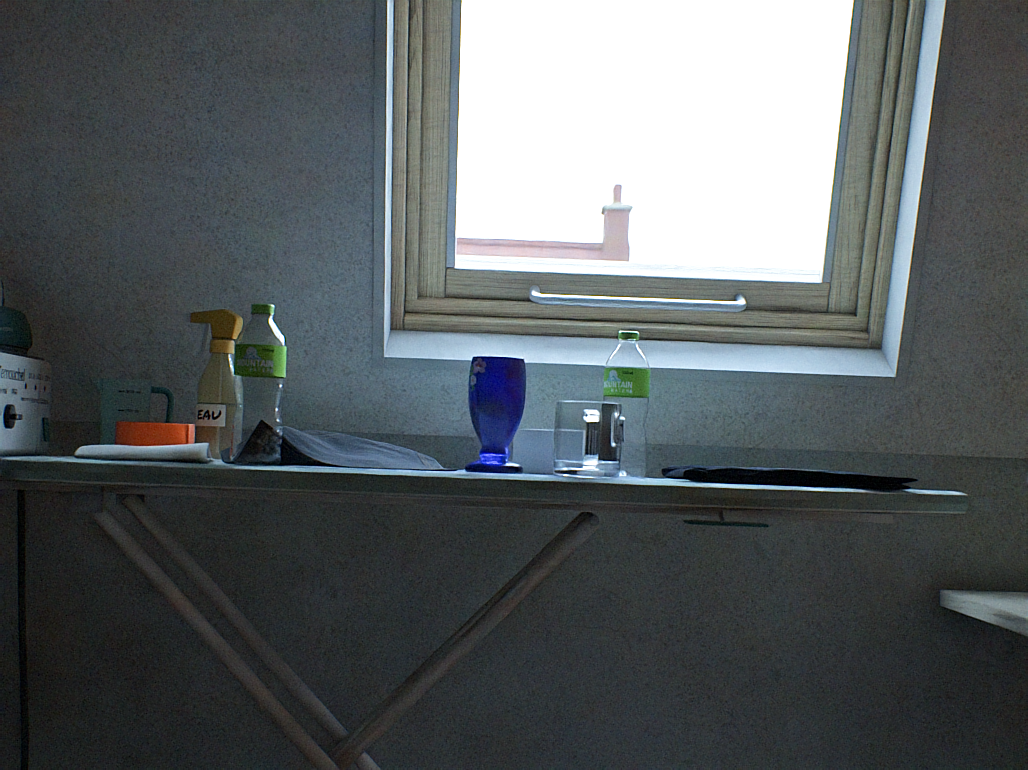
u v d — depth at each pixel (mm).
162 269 2553
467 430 2647
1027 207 2500
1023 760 2636
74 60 2434
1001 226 2512
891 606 2644
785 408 2627
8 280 2562
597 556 2645
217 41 2421
